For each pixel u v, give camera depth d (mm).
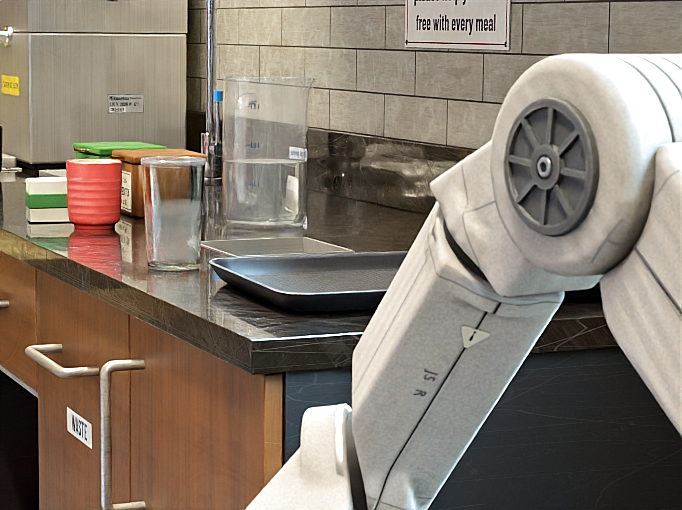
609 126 552
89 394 1981
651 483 1669
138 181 2384
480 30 2332
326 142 2786
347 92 2730
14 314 2285
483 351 665
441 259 639
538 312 650
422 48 2492
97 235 2195
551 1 2170
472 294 639
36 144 3160
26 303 2225
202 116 3303
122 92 3215
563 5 2145
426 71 2484
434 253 646
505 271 620
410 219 2420
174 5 3236
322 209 2542
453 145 2420
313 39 2840
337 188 2755
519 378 1594
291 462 729
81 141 3194
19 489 2649
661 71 574
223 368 1582
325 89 2805
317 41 2826
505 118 595
